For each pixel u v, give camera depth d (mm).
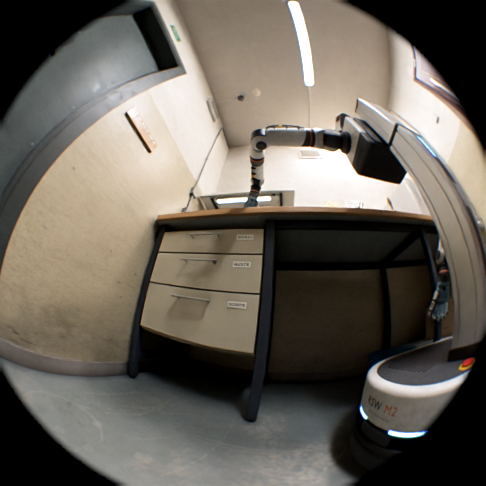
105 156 502
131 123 592
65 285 360
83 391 220
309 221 705
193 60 946
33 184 204
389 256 857
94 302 482
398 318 770
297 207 689
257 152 685
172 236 845
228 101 1583
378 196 1297
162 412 336
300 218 716
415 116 565
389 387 125
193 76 1035
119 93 434
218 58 1034
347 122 491
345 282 1053
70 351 304
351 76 864
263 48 870
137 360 585
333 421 281
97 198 505
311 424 303
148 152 767
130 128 597
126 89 461
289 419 369
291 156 1846
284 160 1830
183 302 658
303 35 563
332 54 697
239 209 756
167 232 869
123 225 661
